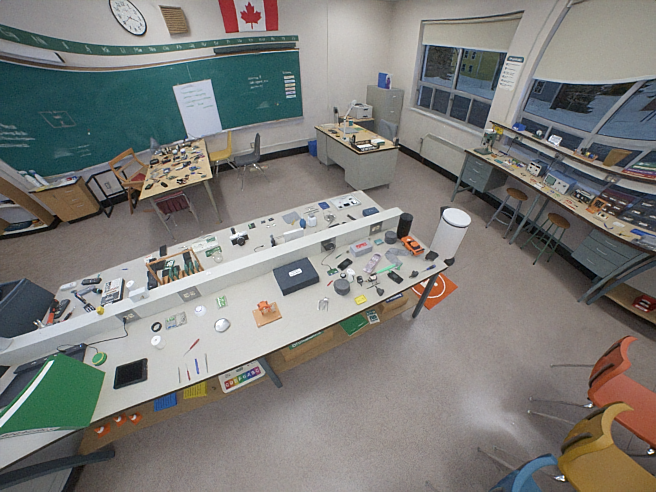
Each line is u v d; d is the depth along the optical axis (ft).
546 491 3.932
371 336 6.801
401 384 5.806
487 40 8.682
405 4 11.013
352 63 13.483
